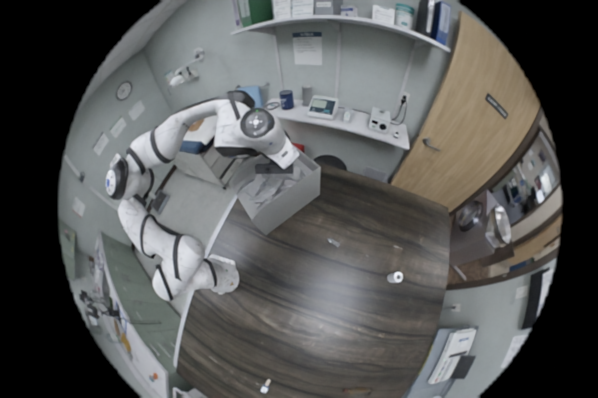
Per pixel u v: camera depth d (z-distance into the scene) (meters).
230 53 0.788
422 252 0.653
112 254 0.750
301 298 0.599
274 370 0.429
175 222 1.701
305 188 0.673
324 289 0.614
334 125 0.940
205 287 0.436
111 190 0.157
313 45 0.678
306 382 0.396
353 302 0.580
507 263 0.932
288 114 1.024
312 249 0.698
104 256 0.539
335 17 0.320
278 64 0.867
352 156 1.536
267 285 0.627
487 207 0.888
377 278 0.620
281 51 0.763
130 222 0.233
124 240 1.252
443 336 0.438
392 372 0.377
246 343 0.492
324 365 0.443
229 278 0.575
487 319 0.330
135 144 0.206
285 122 1.437
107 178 0.142
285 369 0.434
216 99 0.279
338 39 0.587
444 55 0.351
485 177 0.735
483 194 1.038
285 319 0.556
